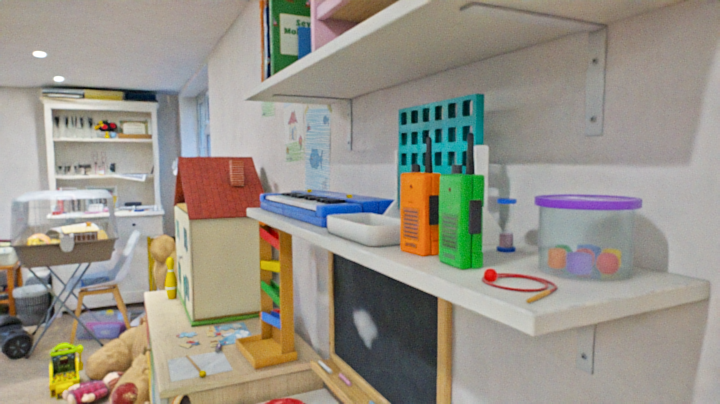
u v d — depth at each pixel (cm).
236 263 178.4
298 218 99.0
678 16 50.0
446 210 55.2
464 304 45.7
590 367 61.0
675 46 50.4
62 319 430.2
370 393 115.7
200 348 151.6
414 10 51.5
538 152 67.8
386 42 65.1
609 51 57.3
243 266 179.6
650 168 53.4
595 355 60.8
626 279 48.7
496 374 77.7
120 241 453.2
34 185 457.0
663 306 45.2
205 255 173.4
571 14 53.1
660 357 53.3
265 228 153.9
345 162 127.3
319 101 127.3
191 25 249.6
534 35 61.9
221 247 175.6
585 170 61.0
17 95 445.8
